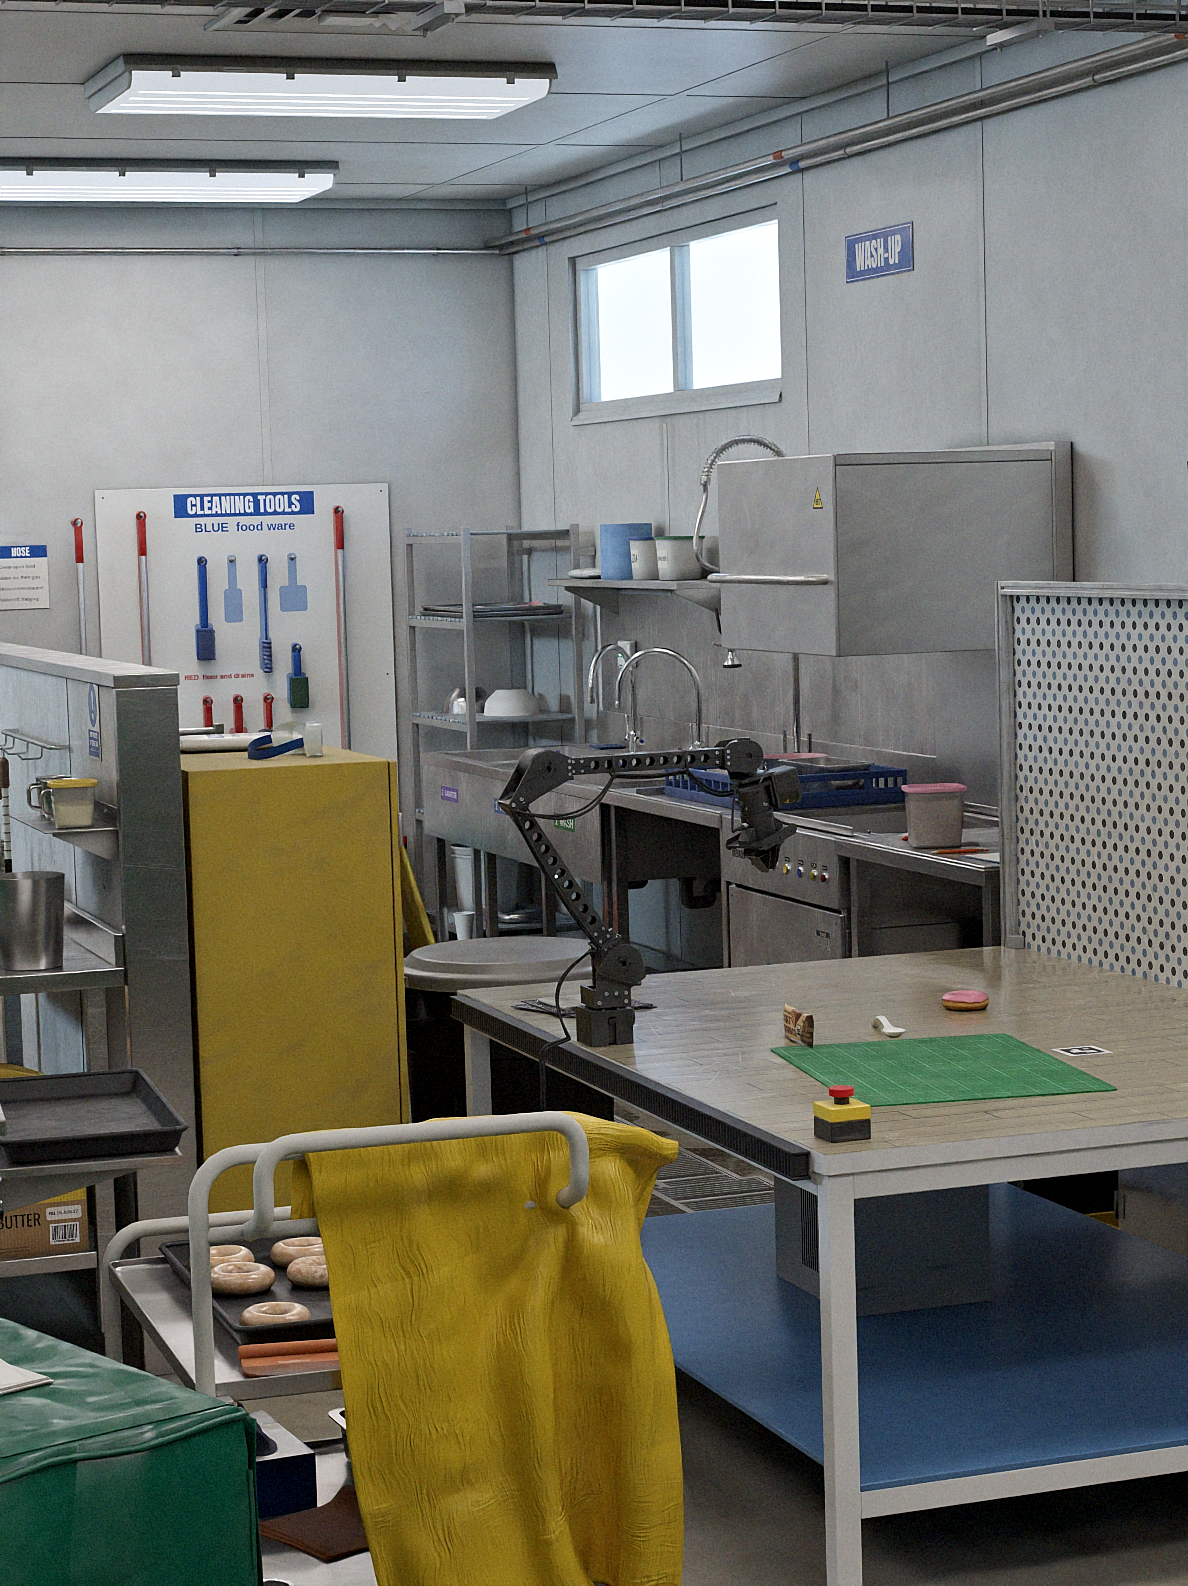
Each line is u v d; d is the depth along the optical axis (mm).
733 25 8083
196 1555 2813
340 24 7706
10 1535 2688
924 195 8871
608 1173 3666
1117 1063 5433
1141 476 7815
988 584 8065
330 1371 3618
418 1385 3611
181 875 6348
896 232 9046
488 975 7074
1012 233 8385
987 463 8039
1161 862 6303
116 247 11802
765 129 9909
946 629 8033
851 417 9422
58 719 6933
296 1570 3808
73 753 6782
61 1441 2737
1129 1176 6657
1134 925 6422
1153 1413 5135
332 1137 3481
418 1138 3511
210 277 11932
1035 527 8099
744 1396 5305
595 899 11850
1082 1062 5453
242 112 8830
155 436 11904
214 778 6422
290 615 12122
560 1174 3643
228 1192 6496
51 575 11808
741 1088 5302
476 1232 3631
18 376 11712
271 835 6472
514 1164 3634
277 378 12050
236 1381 3585
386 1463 3622
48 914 6321
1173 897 6266
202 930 6437
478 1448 3643
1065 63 7827
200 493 11967
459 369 12296
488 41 8229
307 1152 3477
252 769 6448
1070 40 8028
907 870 8043
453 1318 3620
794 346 9793
